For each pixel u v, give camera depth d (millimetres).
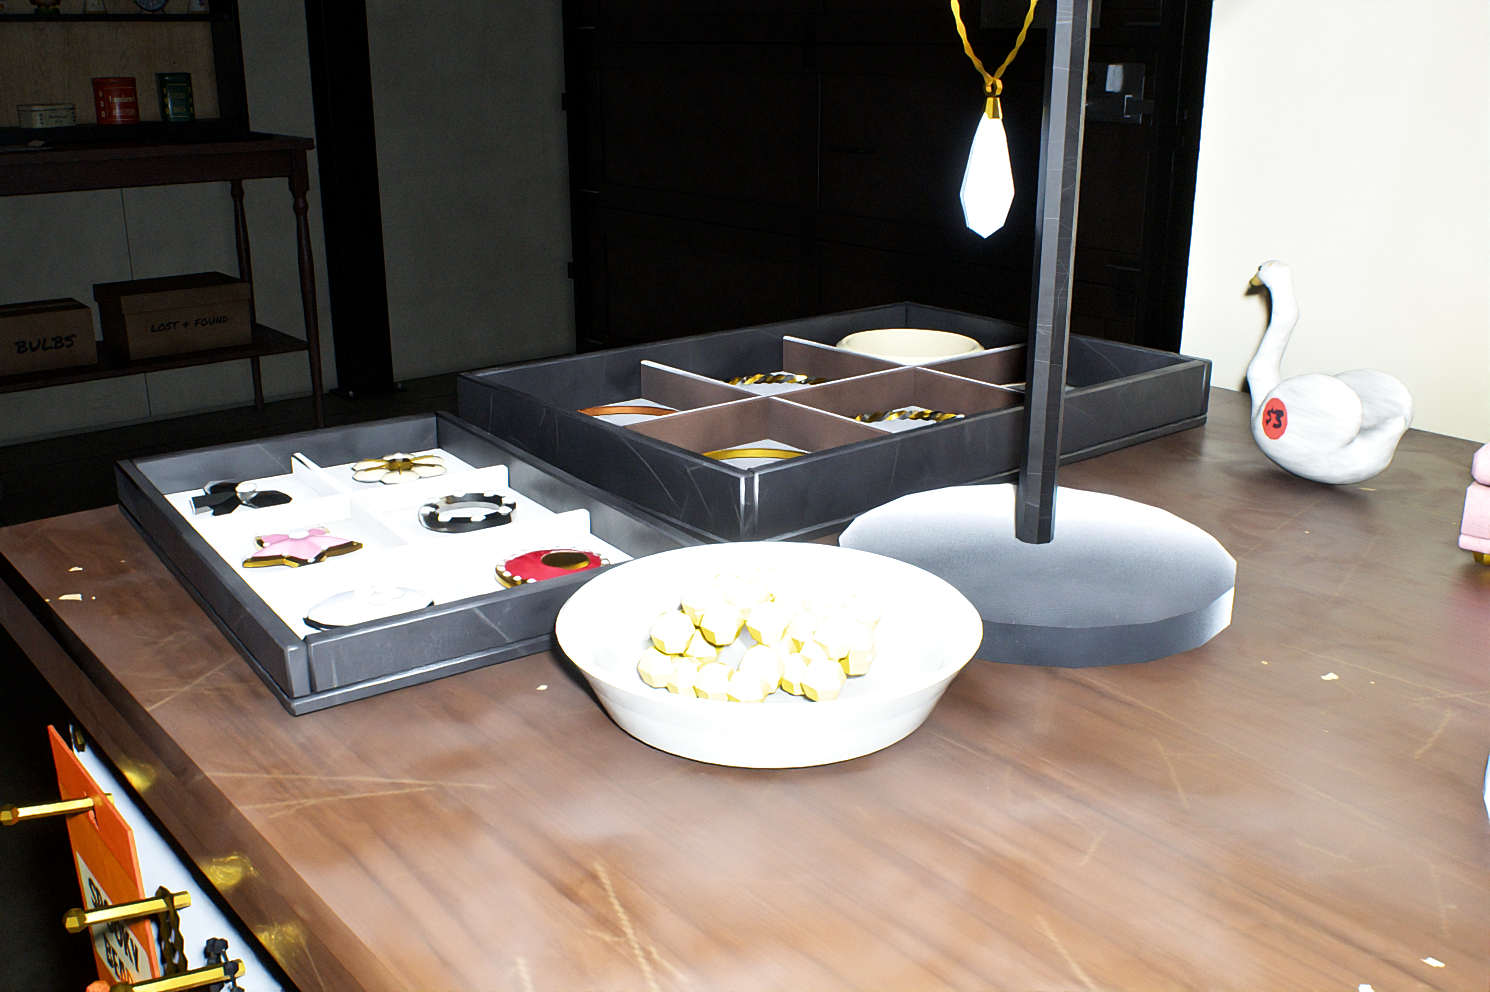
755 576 382
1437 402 632
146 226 4310
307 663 355
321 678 357
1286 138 662
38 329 3800
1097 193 3519
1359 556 471
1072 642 384
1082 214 3567
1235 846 300
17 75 3955
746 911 278
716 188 4666
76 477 3901
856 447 488
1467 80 593
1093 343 665
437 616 372
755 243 4549
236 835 309
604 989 255
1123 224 3463
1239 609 427
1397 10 610
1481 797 319
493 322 5203
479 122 4966
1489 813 311
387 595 399
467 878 289
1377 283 642
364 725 353
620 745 344
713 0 4486
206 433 4341
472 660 382
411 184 4857
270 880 294
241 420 4490
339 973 270
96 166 3657
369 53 4643
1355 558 469
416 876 289
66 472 3947
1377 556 471
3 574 460
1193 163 3348
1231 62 675
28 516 3580
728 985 256
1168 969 260
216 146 3816
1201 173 700
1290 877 289
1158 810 315
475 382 581
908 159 3984
